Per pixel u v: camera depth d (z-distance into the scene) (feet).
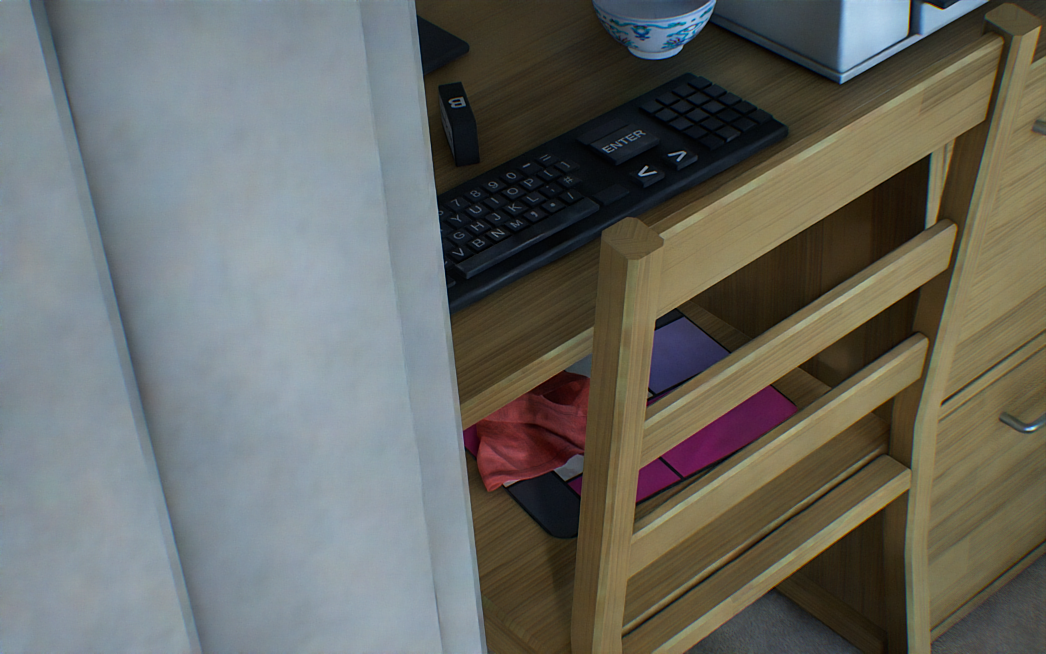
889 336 6.262
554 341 4.915
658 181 5.367
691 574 5.533
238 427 0.700
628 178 5.389
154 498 0.638
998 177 5.111
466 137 5.515
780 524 5.686
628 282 4.176
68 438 0.602
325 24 0.644
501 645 5.653
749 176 4.363
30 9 0.525
